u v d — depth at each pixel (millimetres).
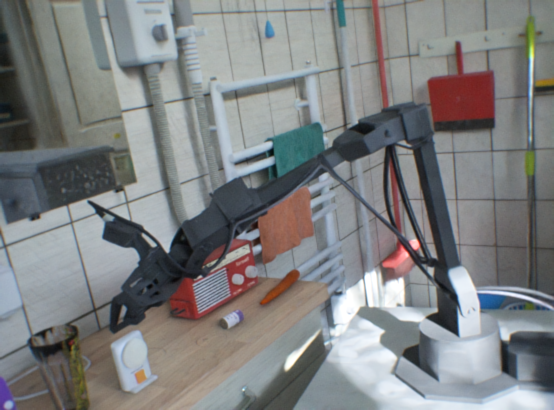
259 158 1823
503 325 1130
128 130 1400
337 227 2244
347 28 2235
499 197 2487
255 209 817
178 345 1212
